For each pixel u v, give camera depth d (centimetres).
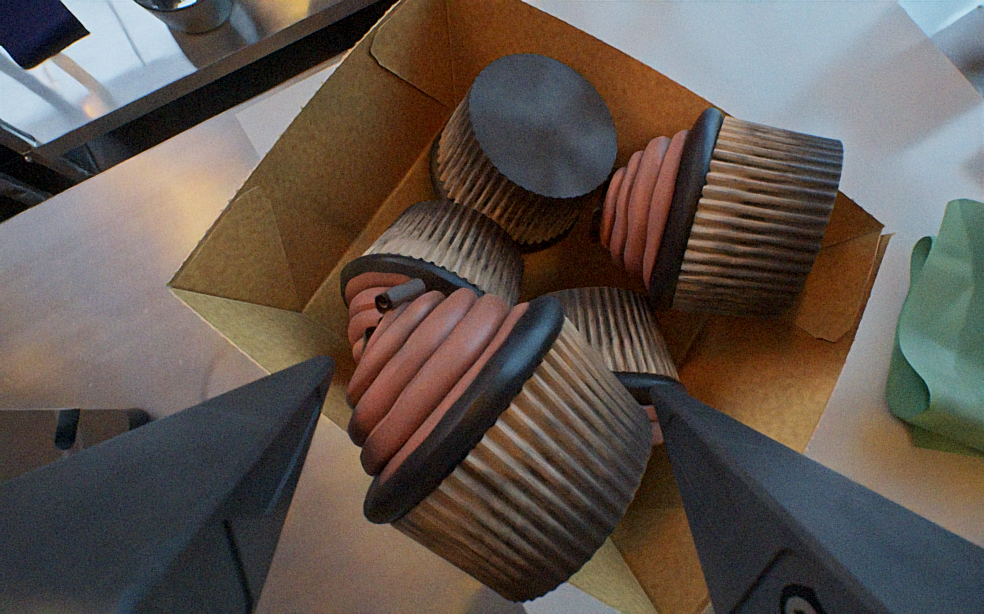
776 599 5.8
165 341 18.4
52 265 18.8
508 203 13.7
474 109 12.9
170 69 86.3
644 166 12.5
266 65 109.5
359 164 16.8
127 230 19.2
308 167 14.7
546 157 13.3
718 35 22.0
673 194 12.0
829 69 21.9
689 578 12.1
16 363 18.0
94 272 18.8
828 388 12.6
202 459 5.5
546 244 16.2
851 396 18.9
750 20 22.3
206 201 19.6
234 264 13.7
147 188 19.6
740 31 22.1
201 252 12.4
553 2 22.0
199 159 19.9
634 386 12.1
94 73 85.5
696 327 19.1
